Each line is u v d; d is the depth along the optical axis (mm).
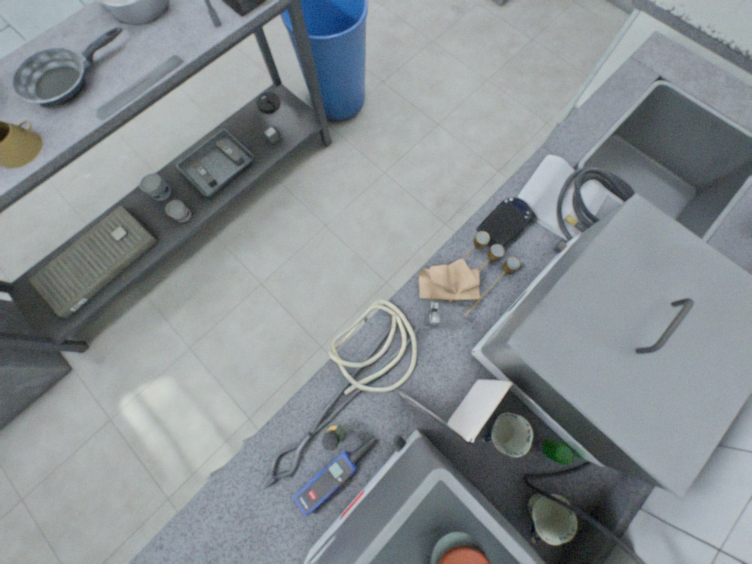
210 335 1671
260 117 1815
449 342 762
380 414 722
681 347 517
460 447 702
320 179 1909
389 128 2000
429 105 2043
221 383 1606
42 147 982
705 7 969
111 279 1563
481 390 657
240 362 1632
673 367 509
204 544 660
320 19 1767
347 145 1970
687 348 517
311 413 724
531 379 559
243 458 701
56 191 1908
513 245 826
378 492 549
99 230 1596
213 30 1101
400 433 711
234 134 1787
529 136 1973
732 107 932
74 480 1498
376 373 733
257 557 652
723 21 963
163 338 1669
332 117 1988
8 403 1479
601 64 1267
